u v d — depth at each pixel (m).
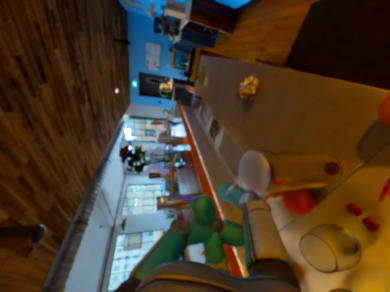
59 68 1.470
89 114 2.295
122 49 3.982
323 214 0.310
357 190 0.253
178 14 2.362
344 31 0.872
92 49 2.193
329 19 0.958
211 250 0.102
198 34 3.035
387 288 0.199
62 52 1.490
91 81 2.275
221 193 0.140
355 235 0.249
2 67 0.875
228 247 0.444
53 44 1.336
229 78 0.785
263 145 0.519
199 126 1.241
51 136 1.428
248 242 0.062
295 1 1.230
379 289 0.208
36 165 1.236
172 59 4.851
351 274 0.248
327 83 0.311
